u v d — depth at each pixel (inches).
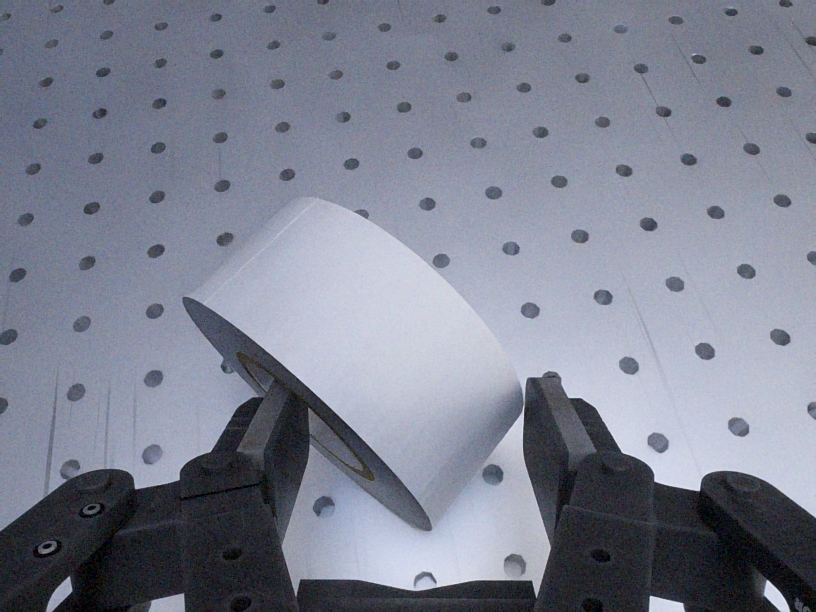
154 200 9.85
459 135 10.01
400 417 4.90
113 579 4.01
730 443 7.48
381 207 9.40
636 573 3.01
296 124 10.29
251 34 11.41
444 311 5.13
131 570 4.03
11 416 8.07
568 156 9.70
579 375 7.98
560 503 4.66
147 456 7.88
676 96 10.20
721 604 4.00
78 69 11.19
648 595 2.87
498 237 9.04
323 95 10.58
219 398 8.06
